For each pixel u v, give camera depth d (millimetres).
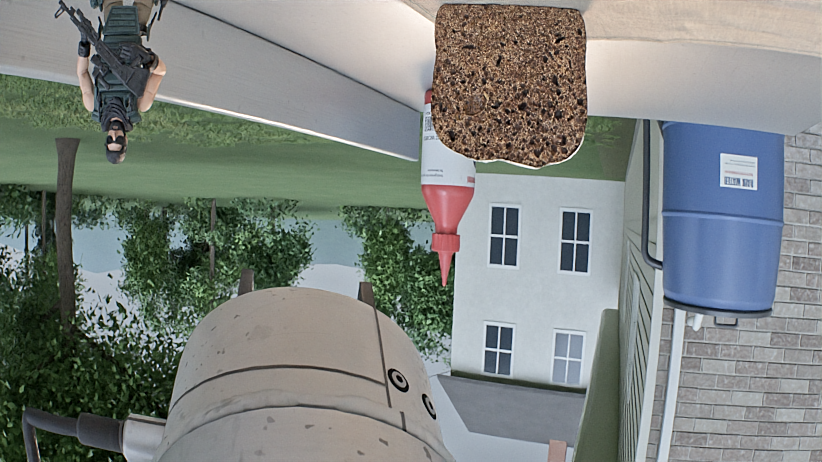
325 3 355
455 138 347
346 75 572
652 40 356
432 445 102
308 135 9488
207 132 9046
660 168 2493
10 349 8308
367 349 130
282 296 137
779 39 287
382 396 120
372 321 141
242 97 414
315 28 411
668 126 1953
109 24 186
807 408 2184
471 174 621
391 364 132
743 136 1661
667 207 1969
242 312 132
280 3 353
